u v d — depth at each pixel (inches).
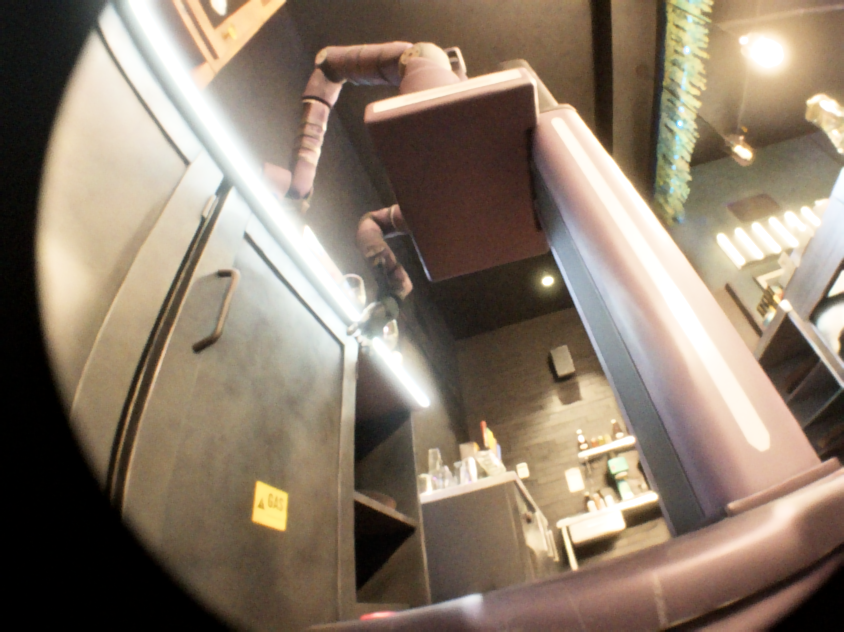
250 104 73.68
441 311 210.77
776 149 173.45
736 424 13.86
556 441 183.71
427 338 165.64
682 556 6.59
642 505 145.06
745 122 164.70
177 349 16.76
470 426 196.43
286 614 17.25
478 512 81.38
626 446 172.56
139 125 17.76
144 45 18.20
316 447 26.02
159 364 15.52
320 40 112.68
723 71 145.80
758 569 6.08
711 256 141.47
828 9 128.42
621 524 135.87
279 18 98.25
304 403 26.35
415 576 37.52
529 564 73.02
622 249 20.53
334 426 29.33
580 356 210.42
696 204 160.12
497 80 28.05
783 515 6.69
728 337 16.32
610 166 25.67
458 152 30.05
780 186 157.64
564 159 26.79
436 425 141.38
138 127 17.66
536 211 36.51
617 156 149.58
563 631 6.02
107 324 13.42
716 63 142.95
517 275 203.19
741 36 136.85
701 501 14.07
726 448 13.42
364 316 32.70
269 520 19.13
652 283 18.78
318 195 96.41
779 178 160.82
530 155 31.81
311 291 31.75
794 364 55.30
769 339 49.50
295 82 99.74
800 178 158.43
